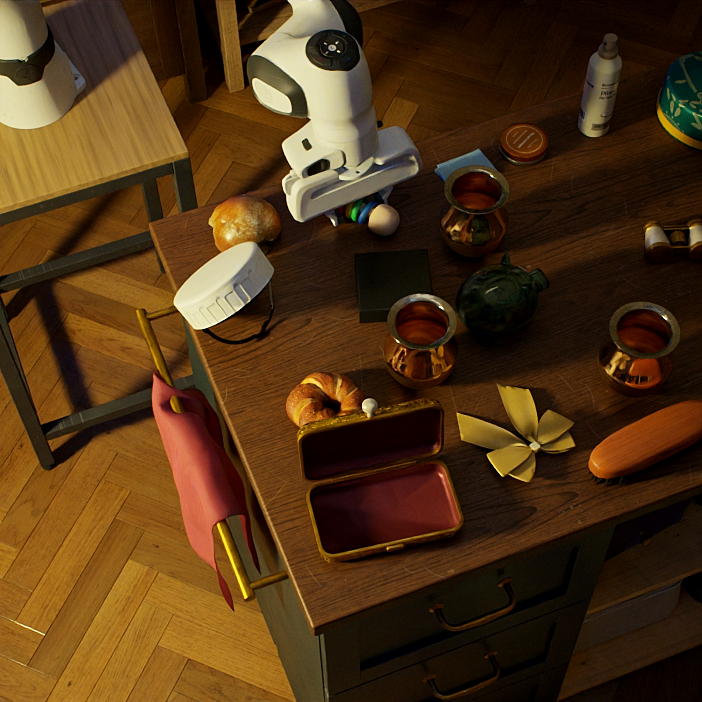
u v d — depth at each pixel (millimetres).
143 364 2935
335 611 1637
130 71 2296
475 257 1933
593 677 2415
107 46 2331
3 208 2139
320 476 1704
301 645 2007
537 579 1844
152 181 2810
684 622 2469
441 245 1947
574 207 1980
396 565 1669
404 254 1902
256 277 1784
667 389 1801
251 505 2048
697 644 2454
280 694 2514
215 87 3397
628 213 1971
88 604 2625
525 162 2020
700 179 2004
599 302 1884
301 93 1747
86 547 2693
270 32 3333
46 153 2196
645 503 1708
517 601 1885
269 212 1925
